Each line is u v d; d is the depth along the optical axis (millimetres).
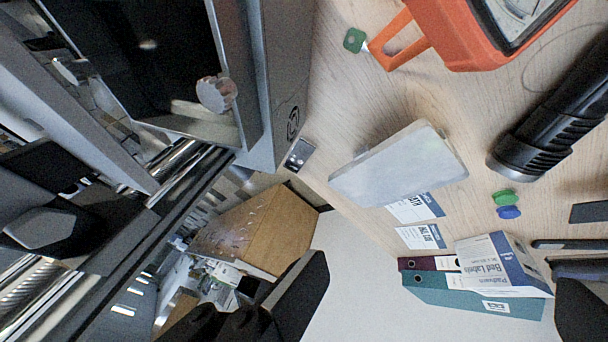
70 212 69
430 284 424
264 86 114
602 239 245
